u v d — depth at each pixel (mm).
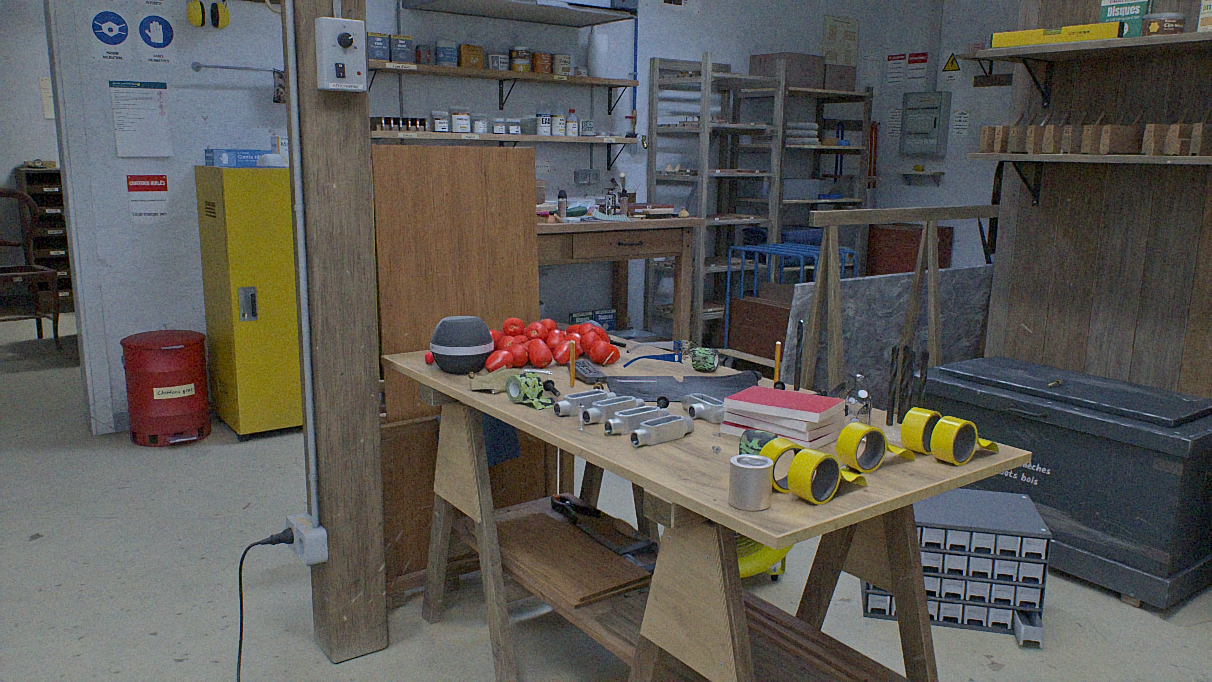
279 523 2956
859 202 5789
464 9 4305
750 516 1263
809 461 1293
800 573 2666
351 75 1889
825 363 3404
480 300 2529
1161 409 2520
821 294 3230
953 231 6056
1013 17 5574
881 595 2402
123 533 2859
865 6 6134
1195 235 2729
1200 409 2529
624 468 1450
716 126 4899
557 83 4819
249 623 2335
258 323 3679
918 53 6122
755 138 5534
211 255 3773
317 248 1955
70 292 6499
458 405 2045
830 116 6118
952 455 1465
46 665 2132
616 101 4999
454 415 2068
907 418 1530
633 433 1553
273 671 2123
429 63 4271
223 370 3818
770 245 5009
